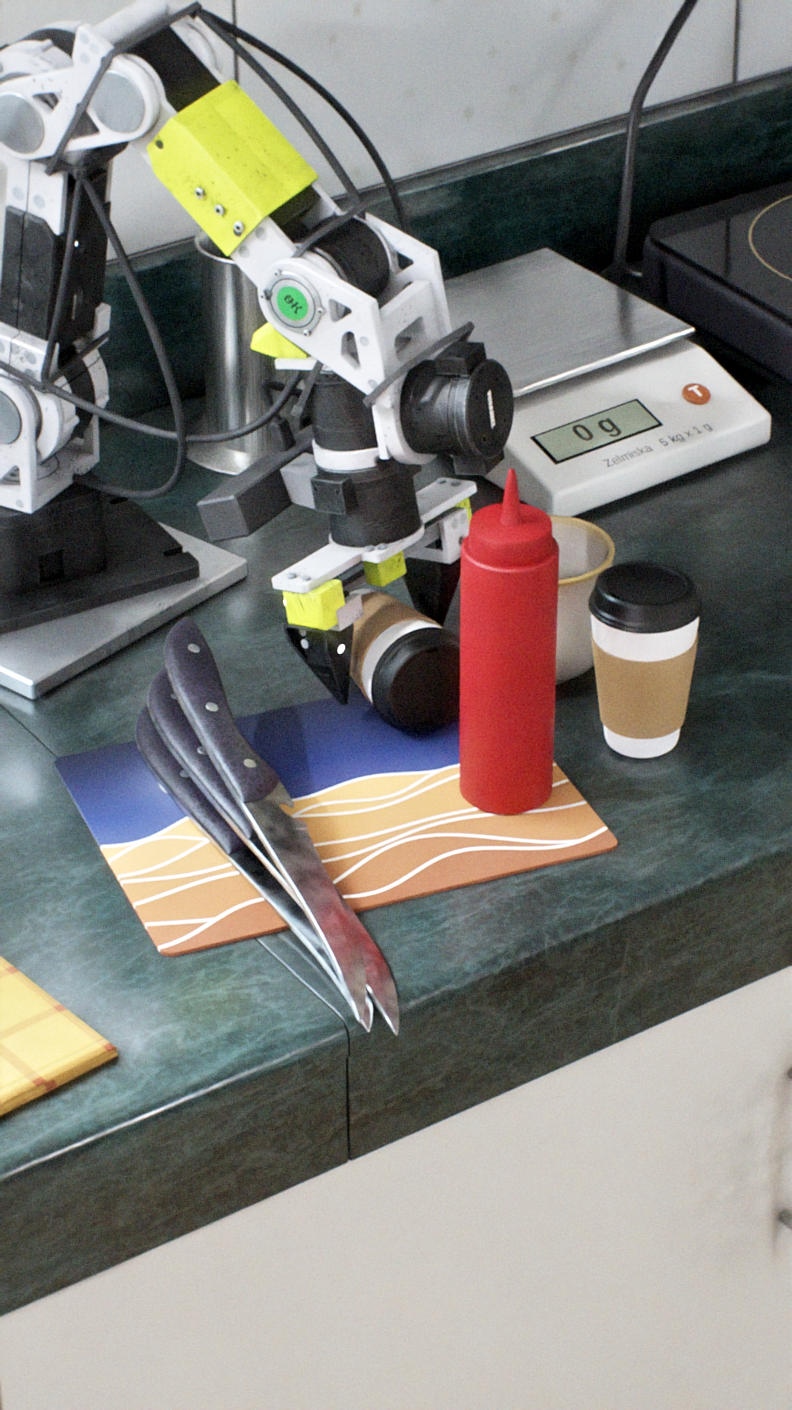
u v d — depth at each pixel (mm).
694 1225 2098
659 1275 2100
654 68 2456
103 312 2105
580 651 2062
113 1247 1789
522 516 1907
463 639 1932
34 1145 1732
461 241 2507
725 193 2638
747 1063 2058
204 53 1971
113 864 1937
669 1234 2088
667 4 2546
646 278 2526
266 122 1977
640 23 2539
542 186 2529
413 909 1901
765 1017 2048
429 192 2470
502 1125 1953
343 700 2049
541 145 2525
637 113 2456
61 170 1985
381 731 2051
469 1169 1953
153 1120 1762
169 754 1996
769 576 2207
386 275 1977
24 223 2024
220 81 1976
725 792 1996
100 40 1927
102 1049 1786
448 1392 2032
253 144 1960
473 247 2517
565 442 2285
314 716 2066
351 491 1997
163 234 2376
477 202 2500
